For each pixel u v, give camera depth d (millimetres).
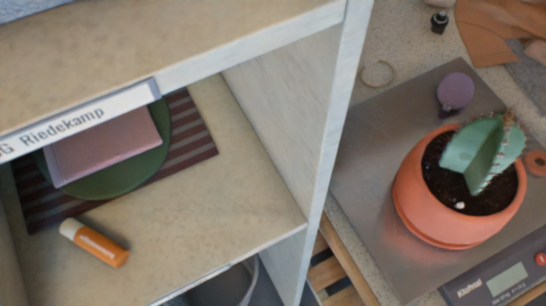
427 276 597
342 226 676
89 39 227
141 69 218
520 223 631
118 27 231
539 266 626
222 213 585
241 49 234
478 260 607
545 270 627
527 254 626
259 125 598
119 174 593
